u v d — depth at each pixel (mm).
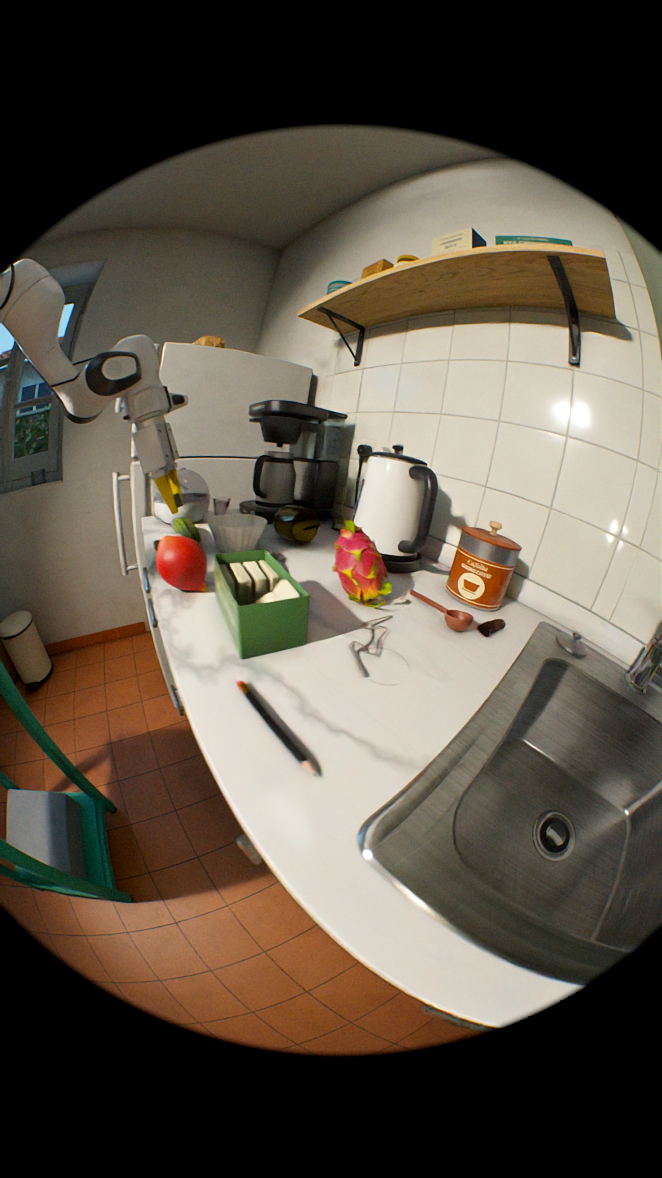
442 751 190
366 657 293
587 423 319
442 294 364
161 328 793
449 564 622
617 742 241
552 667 331
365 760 181
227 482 833
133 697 1068
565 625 430
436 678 275
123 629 1395
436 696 251
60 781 536
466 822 253
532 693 348
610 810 207
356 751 188
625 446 274
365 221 415
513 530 501
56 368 196
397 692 251
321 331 781
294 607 265
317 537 670
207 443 728
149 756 837
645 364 163
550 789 279
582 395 305
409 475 471
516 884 156
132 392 322
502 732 208
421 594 434
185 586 336
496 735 205
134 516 676
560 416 357
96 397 260
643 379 185
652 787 163
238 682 223
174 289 679
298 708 218
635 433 248
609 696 263
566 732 315
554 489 414
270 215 456
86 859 290
